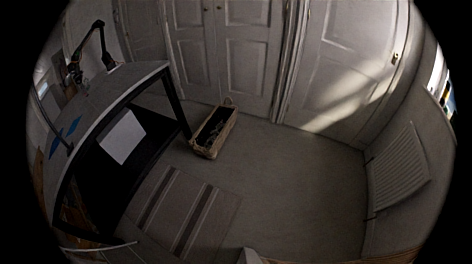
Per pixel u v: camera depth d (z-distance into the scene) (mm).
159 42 1035
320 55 713
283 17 620
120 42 1126
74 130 310
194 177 945
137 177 673
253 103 1252
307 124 1182
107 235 364
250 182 930
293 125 1259
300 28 625
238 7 651
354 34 484
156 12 751
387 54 417
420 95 285
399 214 297
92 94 531
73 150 239
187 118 1352
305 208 782
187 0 656
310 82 892
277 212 781
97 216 415
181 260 531
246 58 945
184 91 1467
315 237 630
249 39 820
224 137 1111
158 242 585
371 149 935
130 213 680
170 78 734
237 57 963
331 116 1017
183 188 877
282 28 681
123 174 670
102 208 470
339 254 491
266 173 974
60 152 212
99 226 373
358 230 576
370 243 408
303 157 1056
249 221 747
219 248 616
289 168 996
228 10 689
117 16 759
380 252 249
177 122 986
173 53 1104
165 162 1014
